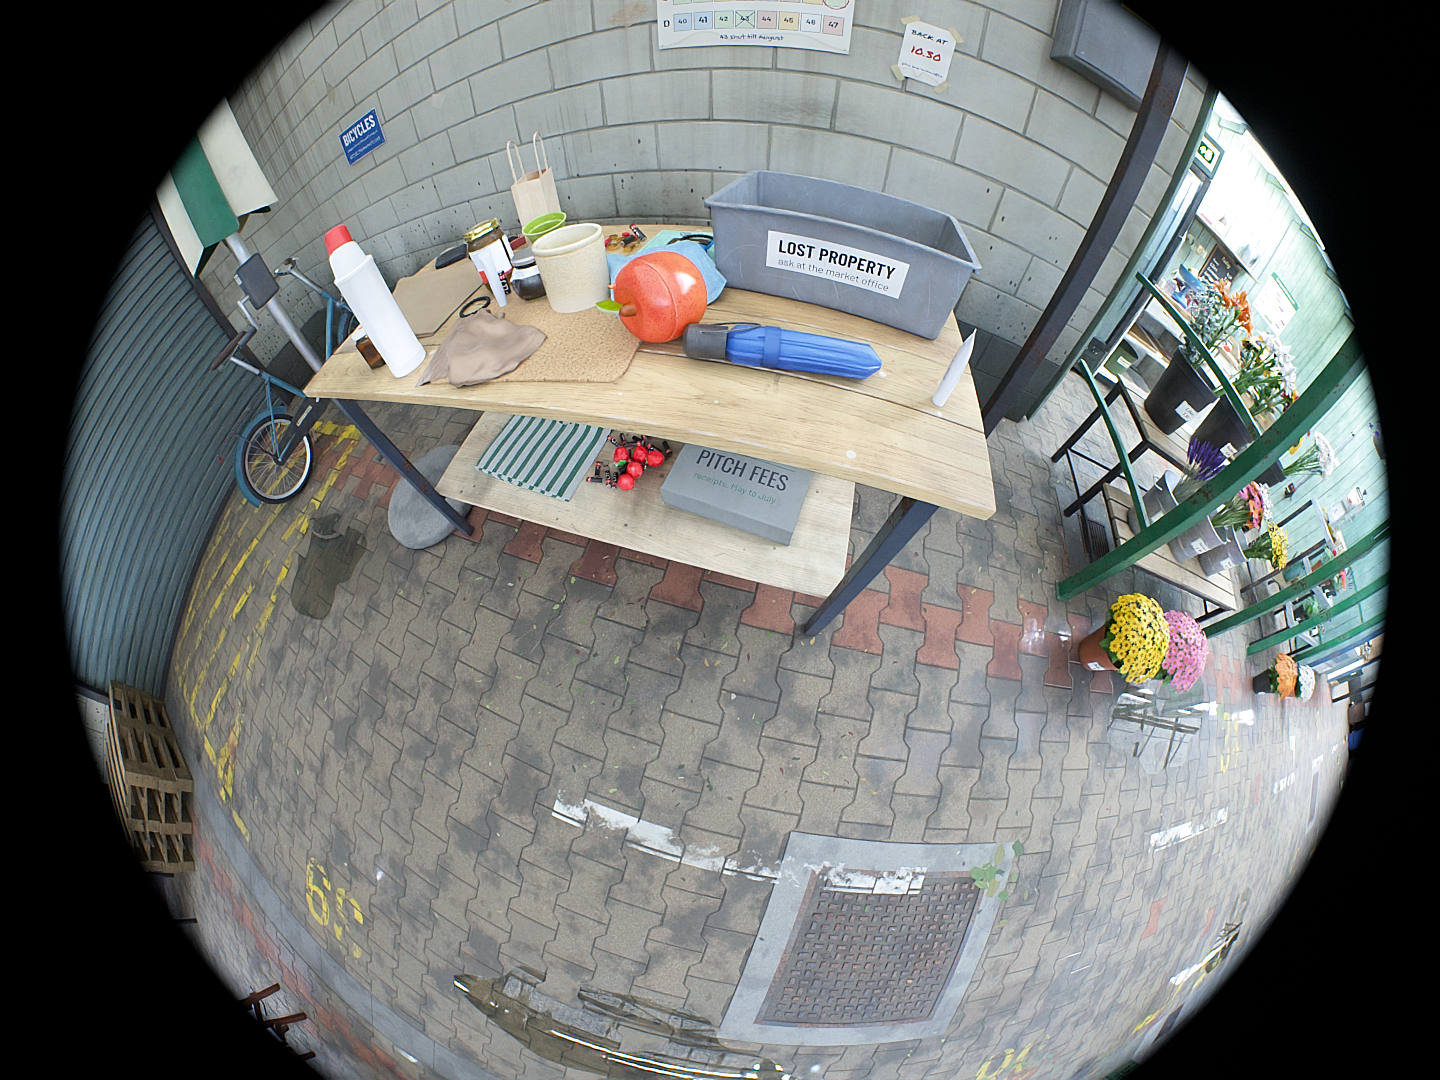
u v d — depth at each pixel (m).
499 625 1.105
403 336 0.434
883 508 1.301
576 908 0.736
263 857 0.501
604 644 1.093
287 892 0.467
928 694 1.024
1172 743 0.811
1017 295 1.021
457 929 0.635
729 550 0.960
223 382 1.081
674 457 1.082
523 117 0.771
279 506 1.319
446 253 0.710
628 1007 0.575
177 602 0.883
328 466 1.425
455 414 1.521
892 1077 0.361
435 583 1.161
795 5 0.369
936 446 0.407
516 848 0.805
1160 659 0.697
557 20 0.410
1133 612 0.793
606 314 0.508
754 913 0.753
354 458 1.436
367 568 1.174
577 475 1.050
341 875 0.616
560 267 0.439
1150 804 0.716
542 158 0.952
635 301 0.401
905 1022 0.504
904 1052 0.426
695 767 0.947
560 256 0.423
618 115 0.797
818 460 0.395
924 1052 0.409
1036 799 0.837
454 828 0.806
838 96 0.639
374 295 0.348
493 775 0.900
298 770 0.769
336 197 0.892
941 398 0.424
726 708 1.021
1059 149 0.481
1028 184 0.648
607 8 0.395
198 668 0.813
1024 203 0.713
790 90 0.656
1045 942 0.560
